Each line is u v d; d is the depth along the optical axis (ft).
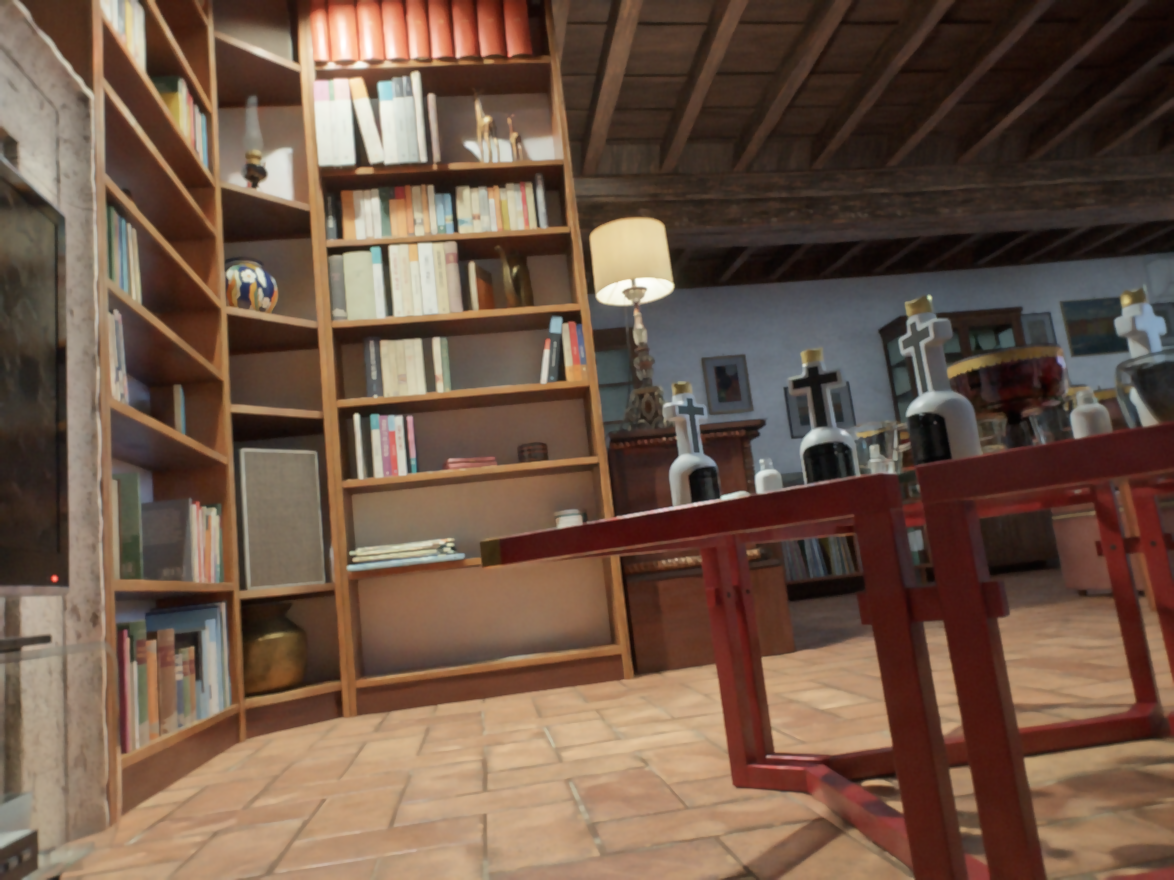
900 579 2.093
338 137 8.970
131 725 5.221
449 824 3.913
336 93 9.054
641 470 9.325
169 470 7.552
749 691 4.135
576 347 9.058
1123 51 13.189
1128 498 9.168
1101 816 3.011
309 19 9.268
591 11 11.035
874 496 2.146
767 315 21.416
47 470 3.940
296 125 9.709
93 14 5.473
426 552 8.305
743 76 12.697
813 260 21.453
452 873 3.224
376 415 8.616
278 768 5.840
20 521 3.666
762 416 20.921
